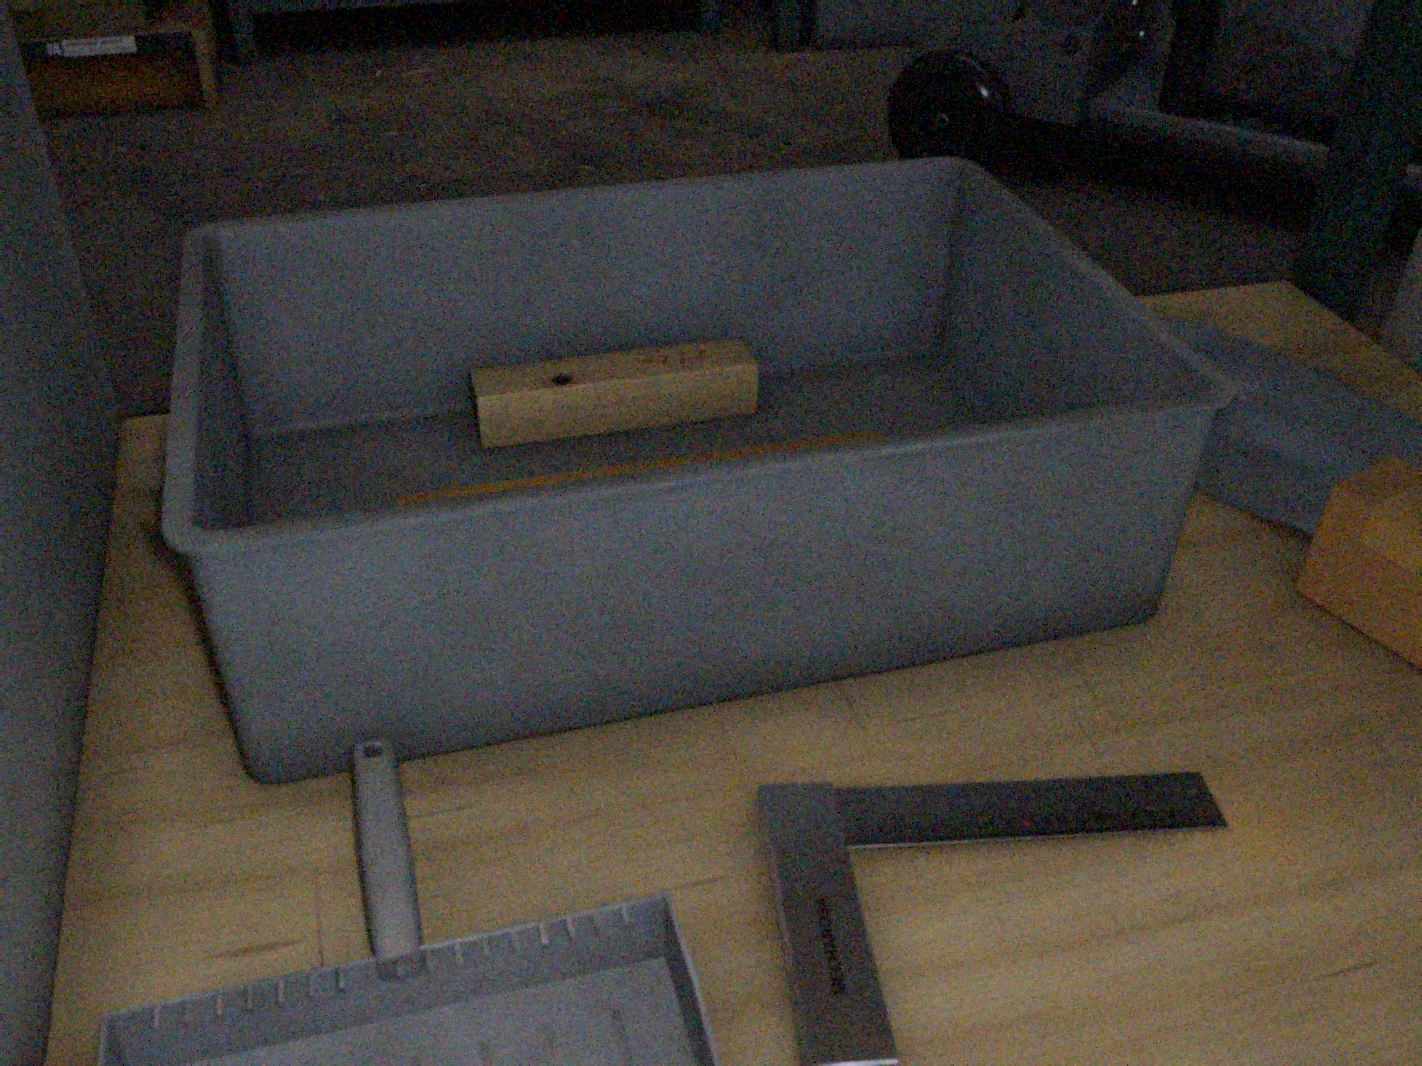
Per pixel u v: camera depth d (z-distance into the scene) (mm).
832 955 608
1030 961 627
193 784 703
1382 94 1103
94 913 635
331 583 635
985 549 748
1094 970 624
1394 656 812
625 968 615
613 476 648
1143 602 816
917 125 1877
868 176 986
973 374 1030
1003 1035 595
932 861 675
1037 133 2097
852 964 605
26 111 822
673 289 996
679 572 693
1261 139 1734
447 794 703
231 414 854
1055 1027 599
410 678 683
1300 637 824
